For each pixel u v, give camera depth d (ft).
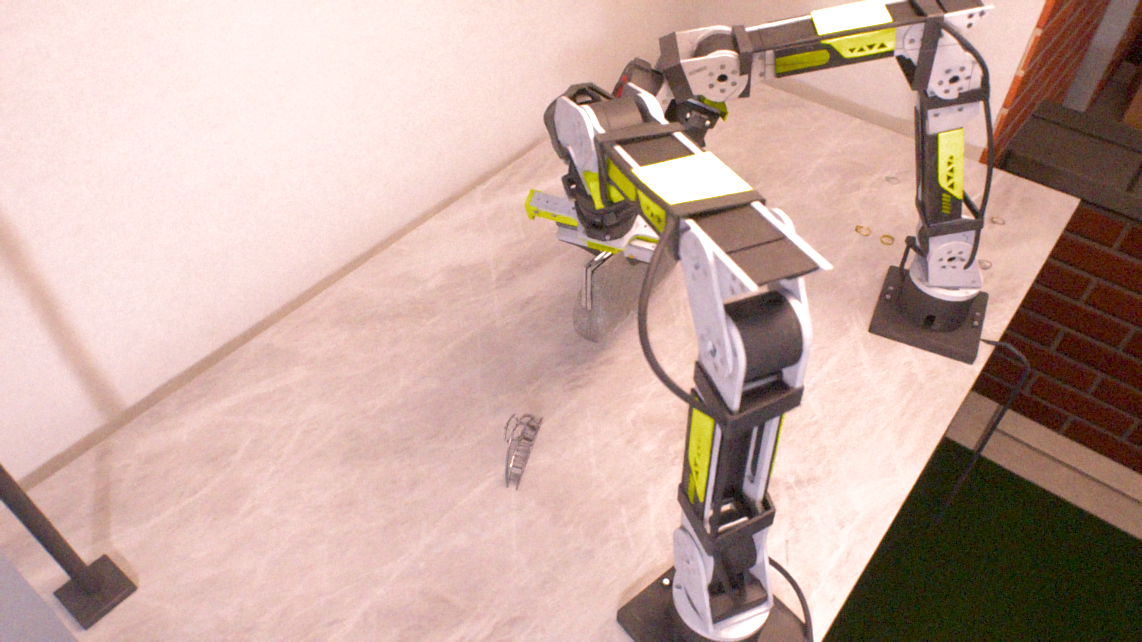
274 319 3.987
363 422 3.378
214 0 3.011
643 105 2.358
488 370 3.582
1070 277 5.779
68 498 3.112
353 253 4.207
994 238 4.244
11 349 3.017
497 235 4.230
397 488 3.156
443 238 4.210
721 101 2.954
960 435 6.553
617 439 3.327
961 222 3.300
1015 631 5.435
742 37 2.881
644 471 3.220
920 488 6.216
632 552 2.973
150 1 2.832
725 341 1.831
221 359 3.839
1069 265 5.735
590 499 3.128
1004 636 5.411
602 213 2.626
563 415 3.411
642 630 2.718
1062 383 6.286
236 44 3.161
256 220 3.626
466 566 2.930
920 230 3.556
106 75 2.832
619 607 2.826
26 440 3.236
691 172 2.050
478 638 2.746
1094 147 5.511
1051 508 6.099
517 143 4.869
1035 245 4.207
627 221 2.691
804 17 2.929
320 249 4.012
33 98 2.682
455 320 3.796
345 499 3.120
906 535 5.934
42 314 3.049
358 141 3.882
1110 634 5.423
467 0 4.012
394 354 3.644
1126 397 6.011
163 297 3.432
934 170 3.138
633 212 2.636
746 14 5.595
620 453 3.279
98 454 3.255
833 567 2.937
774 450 2.214
